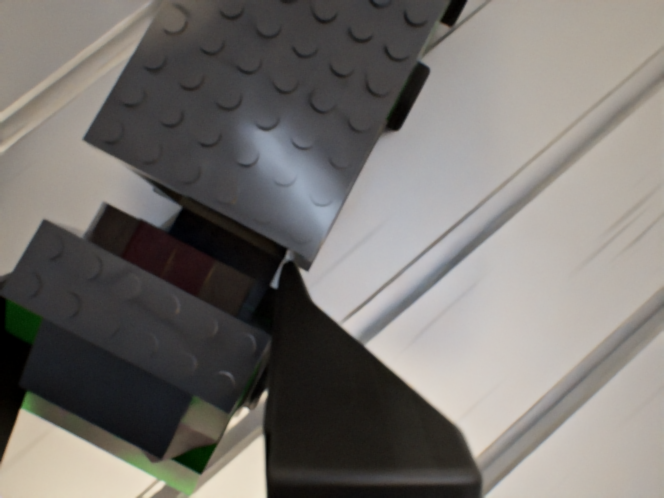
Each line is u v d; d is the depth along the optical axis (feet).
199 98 0.342
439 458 0.178
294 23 0.350
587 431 0.587
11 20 0.594
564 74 0.622
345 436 0.190
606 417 0.589
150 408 0.350
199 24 0.346
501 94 0.616
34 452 0.555
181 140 0.339
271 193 0.339
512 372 0.588
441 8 0.356
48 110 0.627
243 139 0.341
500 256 0.599
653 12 0.635
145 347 0.331
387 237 0.595
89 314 0.335
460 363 0.586
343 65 0.344
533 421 0.624
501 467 0.591
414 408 0.208
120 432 0.358
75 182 0.582
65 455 0.557
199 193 0.337
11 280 0.335
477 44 0.620
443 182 0.603
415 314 0.589
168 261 0.349
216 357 0.337
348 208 0.595
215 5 0.348
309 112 0.345
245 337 0.334
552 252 0.603
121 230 0.349
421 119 0.609
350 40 0.351
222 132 0.341
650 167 0.618
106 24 0.599
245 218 0.337
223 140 0.340
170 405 0.347
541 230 0.604
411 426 0.196
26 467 0.554
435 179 0.603
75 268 0.333
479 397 0.584
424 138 0.607
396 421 0.199
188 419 0.360
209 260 0.351
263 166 0.340
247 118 0.343
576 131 0.658
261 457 0.567
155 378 0.344
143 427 0.354
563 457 0.583
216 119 0.341
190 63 0.339
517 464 0.581
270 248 0.493
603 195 0.612
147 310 0.337
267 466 0.200
